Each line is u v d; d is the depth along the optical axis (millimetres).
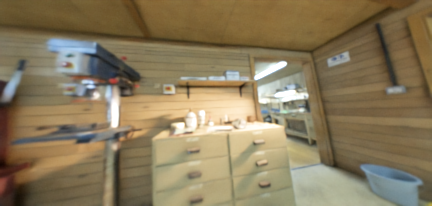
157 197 599
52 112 912
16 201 801
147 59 1129
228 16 978
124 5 832
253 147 754
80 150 917
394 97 984
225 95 1256
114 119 767
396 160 993
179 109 1131
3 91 784
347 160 1312
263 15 990
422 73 860
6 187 680
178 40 1226
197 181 651
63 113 926
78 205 869
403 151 957
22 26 947
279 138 806
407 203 834
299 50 1586
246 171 721
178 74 1175
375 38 1065
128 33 1092
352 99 1241
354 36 1198
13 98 873
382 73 1038
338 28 1207
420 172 890
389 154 1027
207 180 664
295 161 1605
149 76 1111
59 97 935
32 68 923
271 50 1483
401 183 842
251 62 1372
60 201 850
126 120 1019
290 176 788
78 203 871
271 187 743
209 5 872
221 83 1152
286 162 792
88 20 931
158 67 1141
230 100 1261
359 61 1174
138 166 992
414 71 890
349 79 1259
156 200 596
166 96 1119
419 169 894
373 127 1108
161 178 614
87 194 889
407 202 834
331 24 1145
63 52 523
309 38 1341
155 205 595
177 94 1145
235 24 1068
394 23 963
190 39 1229
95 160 929
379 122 1071
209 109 1195
